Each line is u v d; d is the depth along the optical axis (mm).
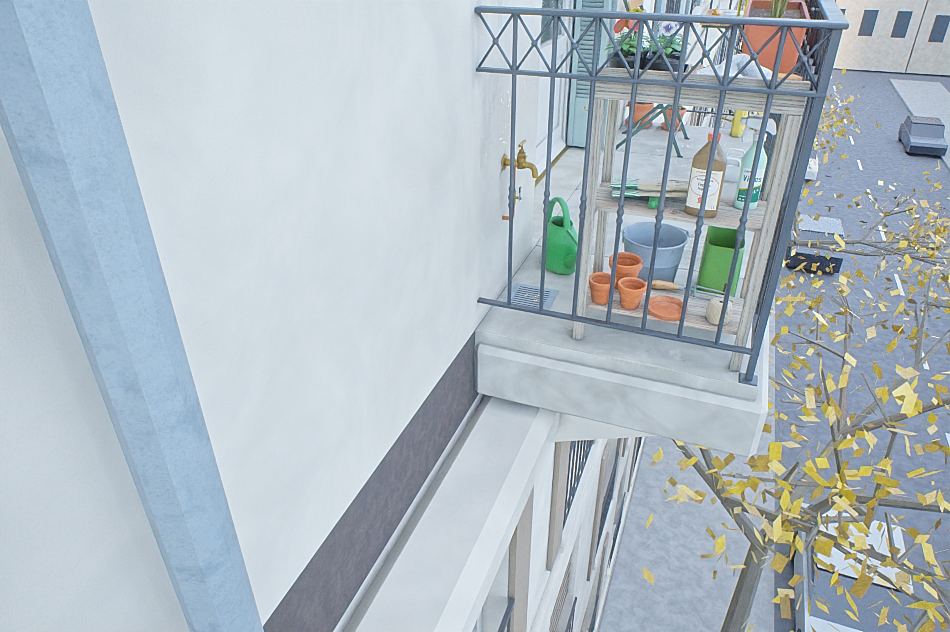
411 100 1501
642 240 2488
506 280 2487
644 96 1739
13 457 749
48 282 750
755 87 1609
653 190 1968
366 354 1520
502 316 2311
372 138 1369
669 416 2087
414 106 1520
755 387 1966
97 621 909
